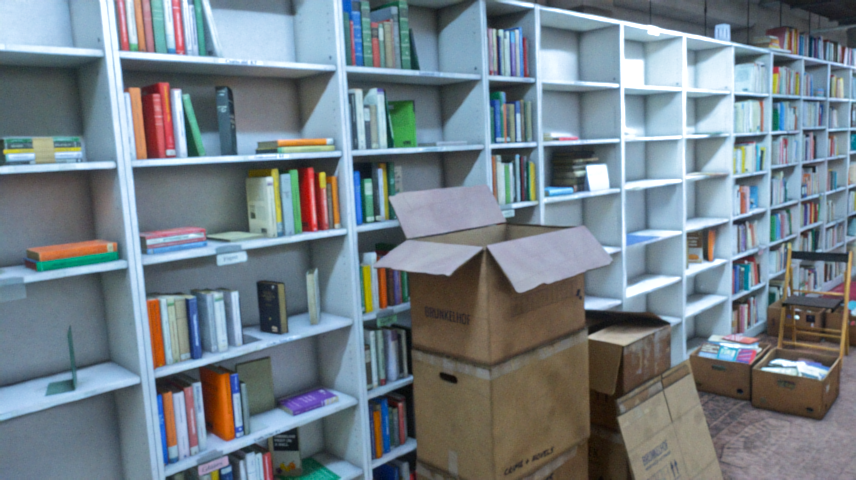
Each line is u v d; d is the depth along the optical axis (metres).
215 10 2.323
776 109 5.614
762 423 3.857
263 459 2.308
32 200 1.961
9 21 1.893
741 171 5.193
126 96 1.905
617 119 3.792
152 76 2.184
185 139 2.115
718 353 4.375
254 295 2.497
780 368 4.133
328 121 2.458
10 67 1.902
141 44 1.931
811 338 5.297
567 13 3.347
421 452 2.588
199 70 2.206
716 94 4.851
